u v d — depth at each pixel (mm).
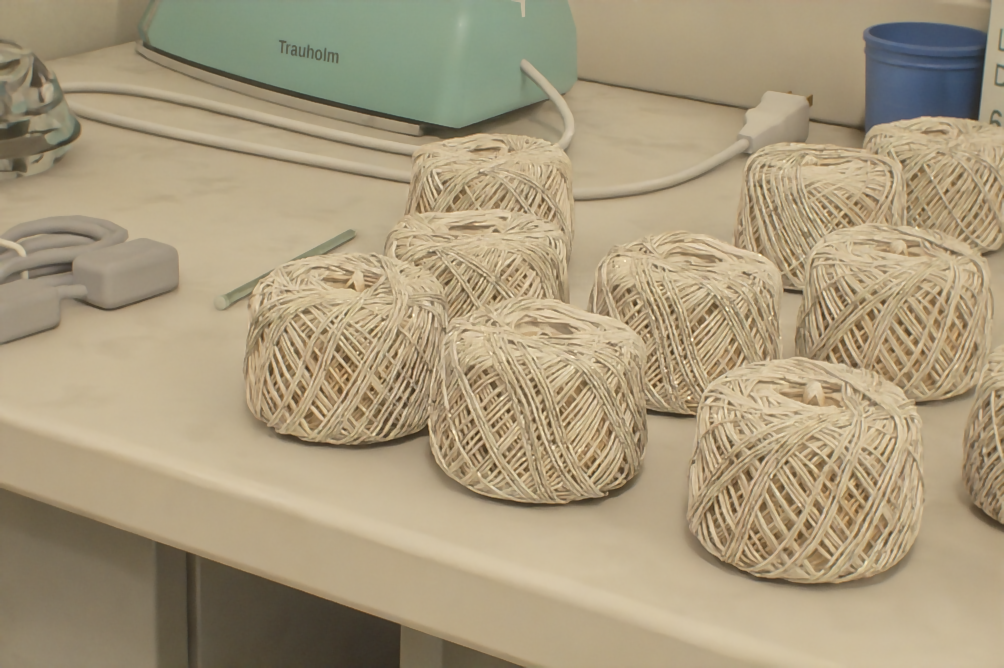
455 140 958
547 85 1167
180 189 1056
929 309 799
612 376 708
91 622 826
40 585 836
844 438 649
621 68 1282
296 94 1216
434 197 929
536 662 677
